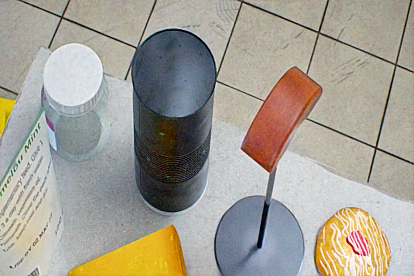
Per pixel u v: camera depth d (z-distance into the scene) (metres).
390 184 2.219
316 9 2.411
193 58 1.175
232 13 2.393
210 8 2.396
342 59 2.353
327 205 1.285
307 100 1.012
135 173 1.264
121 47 2.336
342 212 1.267
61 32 2.346
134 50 2.334
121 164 1.295
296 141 2.253
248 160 1.307
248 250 1.245
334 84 2.323
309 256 1.253
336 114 2.288
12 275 1.168
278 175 1.299
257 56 2.344
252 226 1.259
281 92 1.012
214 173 1.296
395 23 2.407
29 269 1.183
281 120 0.999
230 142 1.317
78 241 1.246
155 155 1.165
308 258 1.252
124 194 1.277
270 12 2.400
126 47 2.336
